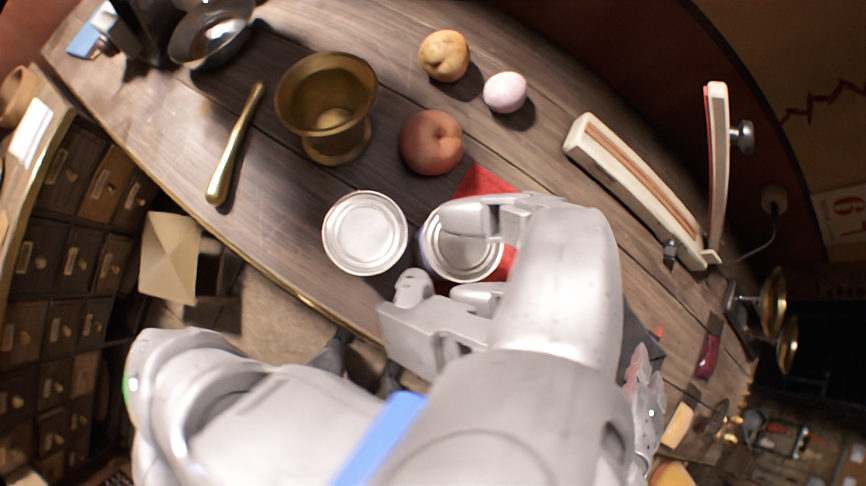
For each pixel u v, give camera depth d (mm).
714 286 520
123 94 301
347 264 268
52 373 350
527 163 436
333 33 395
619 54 424
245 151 356
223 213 343
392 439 51
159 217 726
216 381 73
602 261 83
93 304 551
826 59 130
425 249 278
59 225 349
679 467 672
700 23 261
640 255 468
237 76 358
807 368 2271
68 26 234
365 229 274
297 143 373
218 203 325
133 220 675
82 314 502
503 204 169
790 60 182
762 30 188
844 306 1209
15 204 199
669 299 479
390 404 60
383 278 381
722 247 540
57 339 380
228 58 334
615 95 497
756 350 529
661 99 447
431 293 152
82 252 461
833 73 132
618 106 495
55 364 368
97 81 279
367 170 389
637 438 217
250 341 1077
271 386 61
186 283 736
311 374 65
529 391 51
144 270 697
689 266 473
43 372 312
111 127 294
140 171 626
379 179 391
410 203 396
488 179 417
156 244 719
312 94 318
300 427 50
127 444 795
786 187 348
